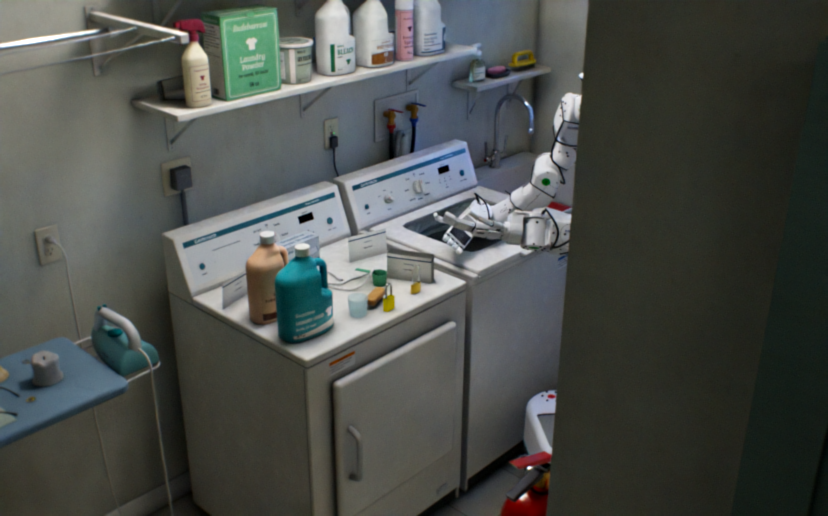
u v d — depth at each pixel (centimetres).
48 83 256.7
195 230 289.0
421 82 371.4
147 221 294.0
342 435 267.6
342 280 295.7
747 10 104.8
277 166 327.8
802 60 102.3
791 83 103.9
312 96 330.4
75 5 256.0
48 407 235.8
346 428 267.9
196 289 286.8
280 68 287.0
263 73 282.5
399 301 284.4
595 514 145.6
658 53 114.0
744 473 88.0
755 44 105.3
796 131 105.1
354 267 306.7
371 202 338.9
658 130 117.3
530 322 335.6
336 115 341.9
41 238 268.2
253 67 279.0
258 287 264.2
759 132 108.2
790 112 104.9
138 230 292.5
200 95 267.7
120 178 282.3
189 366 300.5
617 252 127.4
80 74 262.9
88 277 284.0
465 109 397.4
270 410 273.2
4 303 266.0
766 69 105.3
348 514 280.8
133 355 251.6
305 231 307.6
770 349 82.1
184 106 270.6
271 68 284.2
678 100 114.1
